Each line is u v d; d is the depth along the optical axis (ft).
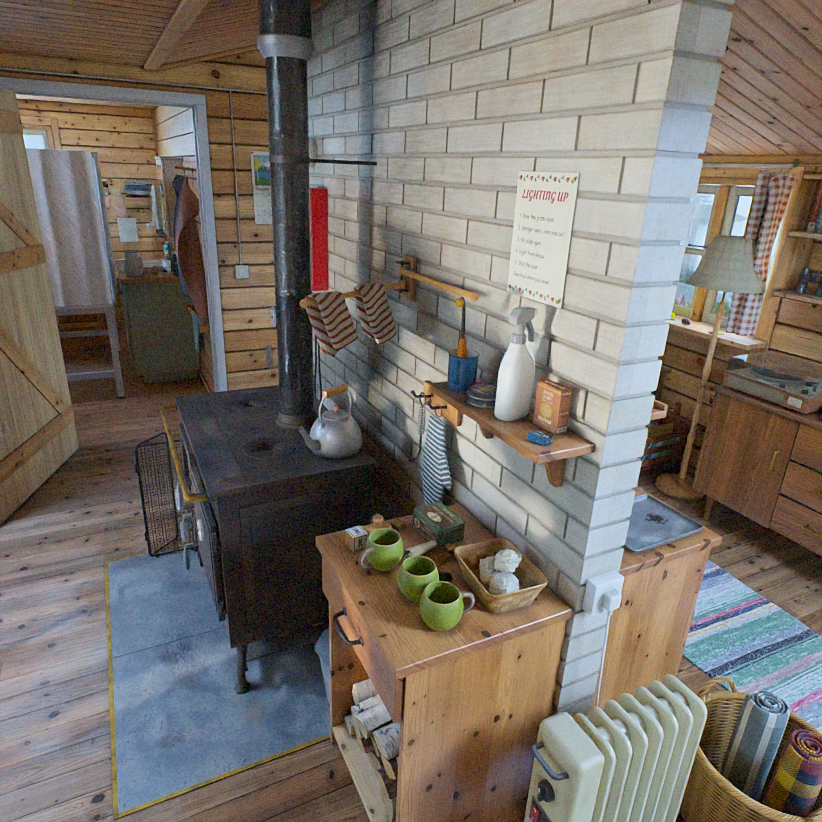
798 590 8.824
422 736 4.311
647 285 3.706
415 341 6.349
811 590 8.837
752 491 9.527
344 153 7.450
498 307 4.906
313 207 8.139
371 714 5.458
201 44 9.387
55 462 11.237
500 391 4.335
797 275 9.685
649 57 3.329
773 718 5.216
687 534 5.238
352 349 8.091
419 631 4.230
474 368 4.904
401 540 4.839
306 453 6.498
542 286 4.345
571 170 3.952
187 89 10.924
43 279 10.744
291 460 6.329
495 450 5.218
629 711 4.484
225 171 11.674
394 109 6.093
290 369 6.857
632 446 4.143
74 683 6.751
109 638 7.389
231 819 5.418
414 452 6.734
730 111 8.722
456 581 4.765
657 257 3.630
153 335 15.499
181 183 13.326
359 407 8.124
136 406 14.428
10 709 6.402
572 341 4.156
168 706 6.503
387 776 5.208
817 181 9.103
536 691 4.745
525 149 4.342
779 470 9.083
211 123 11.284
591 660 4.849
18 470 10.017
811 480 8.672
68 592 8.161
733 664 7.388
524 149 4.352
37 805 5.466
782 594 8.722
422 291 6.055
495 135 4.642
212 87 11.064
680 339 12.057
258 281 12.685
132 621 7.681
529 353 4.322
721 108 8.746
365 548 4.852
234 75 11.175
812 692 7.026
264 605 6.419
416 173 5.854
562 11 3.846
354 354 8.099
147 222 20.165
